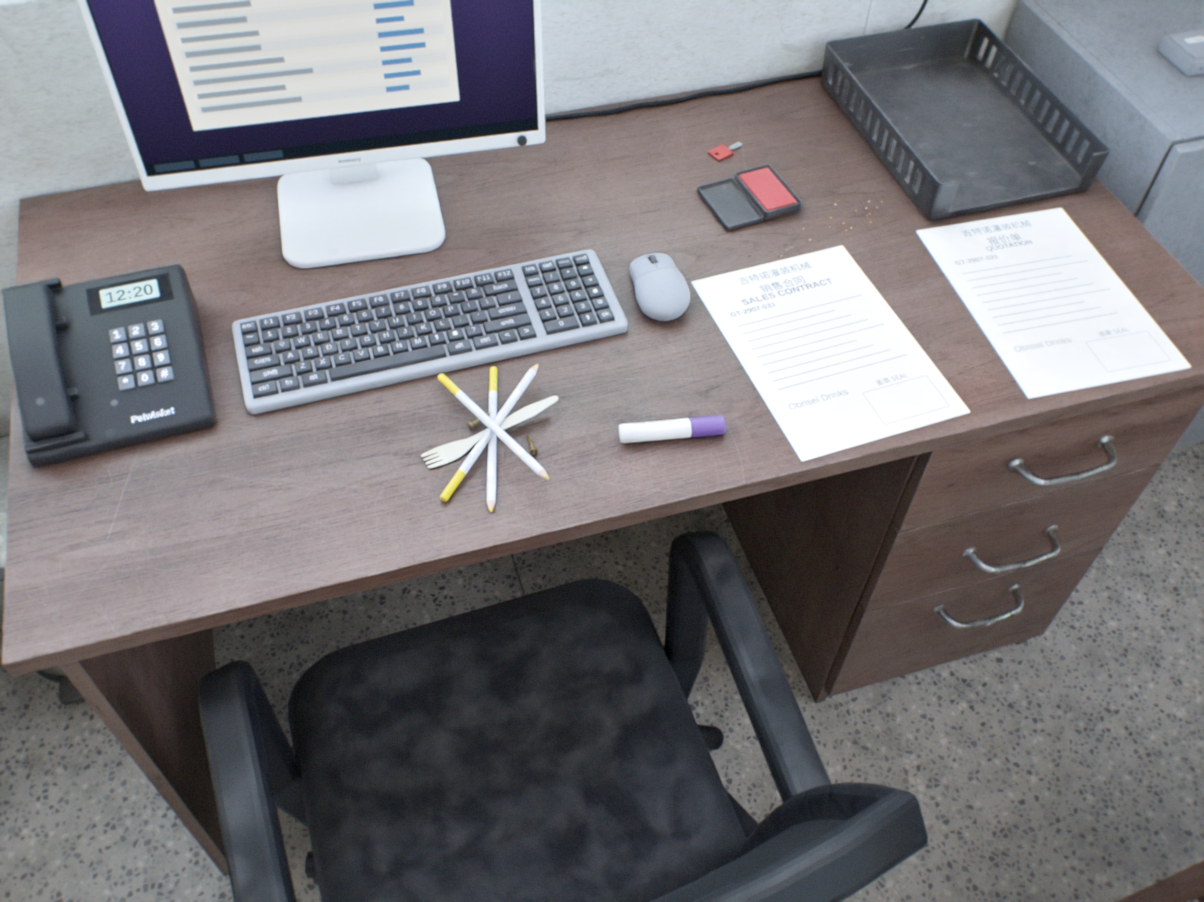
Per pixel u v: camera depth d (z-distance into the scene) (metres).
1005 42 1.689
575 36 1.471
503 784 1.245
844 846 0.724
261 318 1.238
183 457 1.133
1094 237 1.392
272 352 1.207
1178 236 1.541
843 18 1.581
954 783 1.704
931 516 1.355
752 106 1.561
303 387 1.179
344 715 1.294
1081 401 1.212
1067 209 1.427
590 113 1.532
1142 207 1.490
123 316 1.180
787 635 1.844
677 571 1.274
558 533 1.091
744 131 1.522
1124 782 1.711
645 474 1.133
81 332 1.167
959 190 1.442
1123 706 1.794
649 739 1.283
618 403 1.194
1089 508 1.479
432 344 1.220
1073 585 1.677
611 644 1.362
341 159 1.287
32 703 1.755
